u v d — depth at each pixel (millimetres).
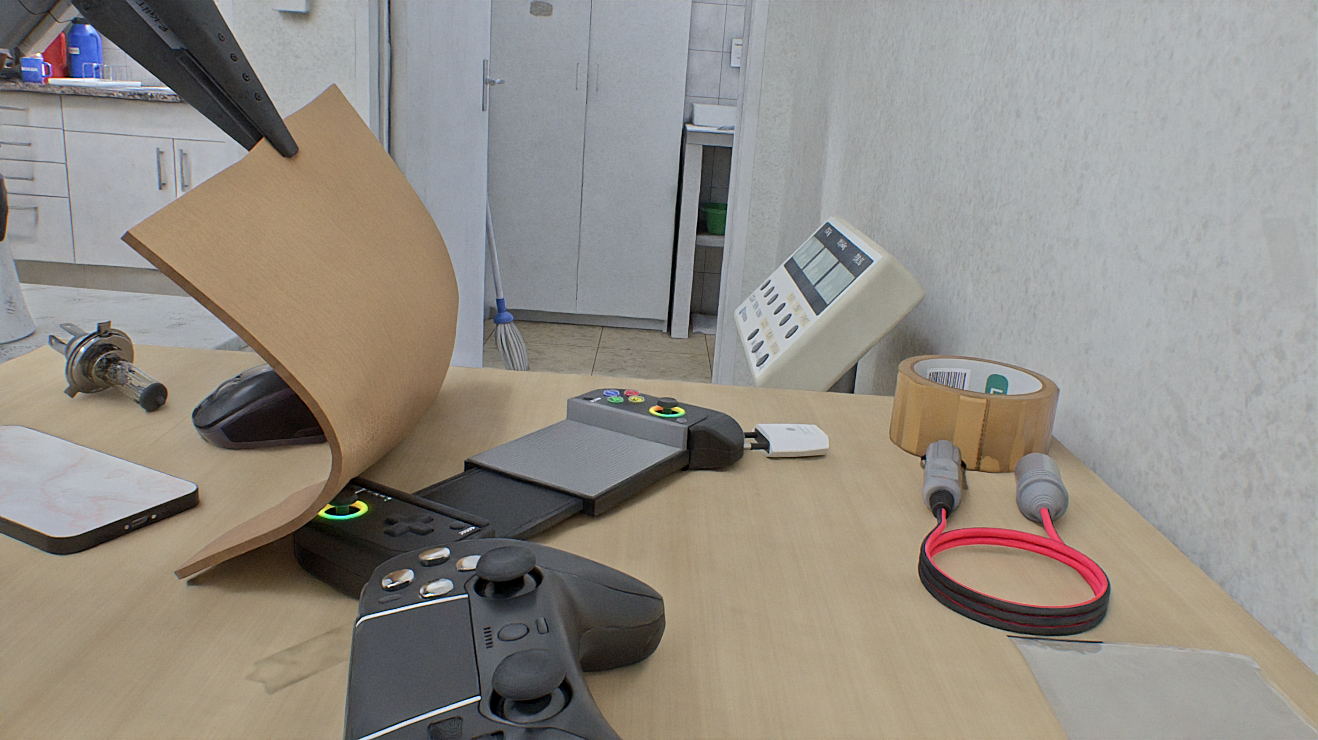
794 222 2035
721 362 2382
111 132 4076
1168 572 476
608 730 259
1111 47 647
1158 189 574
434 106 2572
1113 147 635
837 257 1009
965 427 583
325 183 473
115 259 4217
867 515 515
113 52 4520
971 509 533
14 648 351
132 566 412
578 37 4078
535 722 251
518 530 442
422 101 2469
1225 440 492
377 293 443
